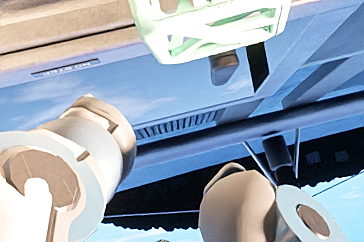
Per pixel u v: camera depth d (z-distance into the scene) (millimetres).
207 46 377
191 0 488
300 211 123
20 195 93
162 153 4116
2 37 476
